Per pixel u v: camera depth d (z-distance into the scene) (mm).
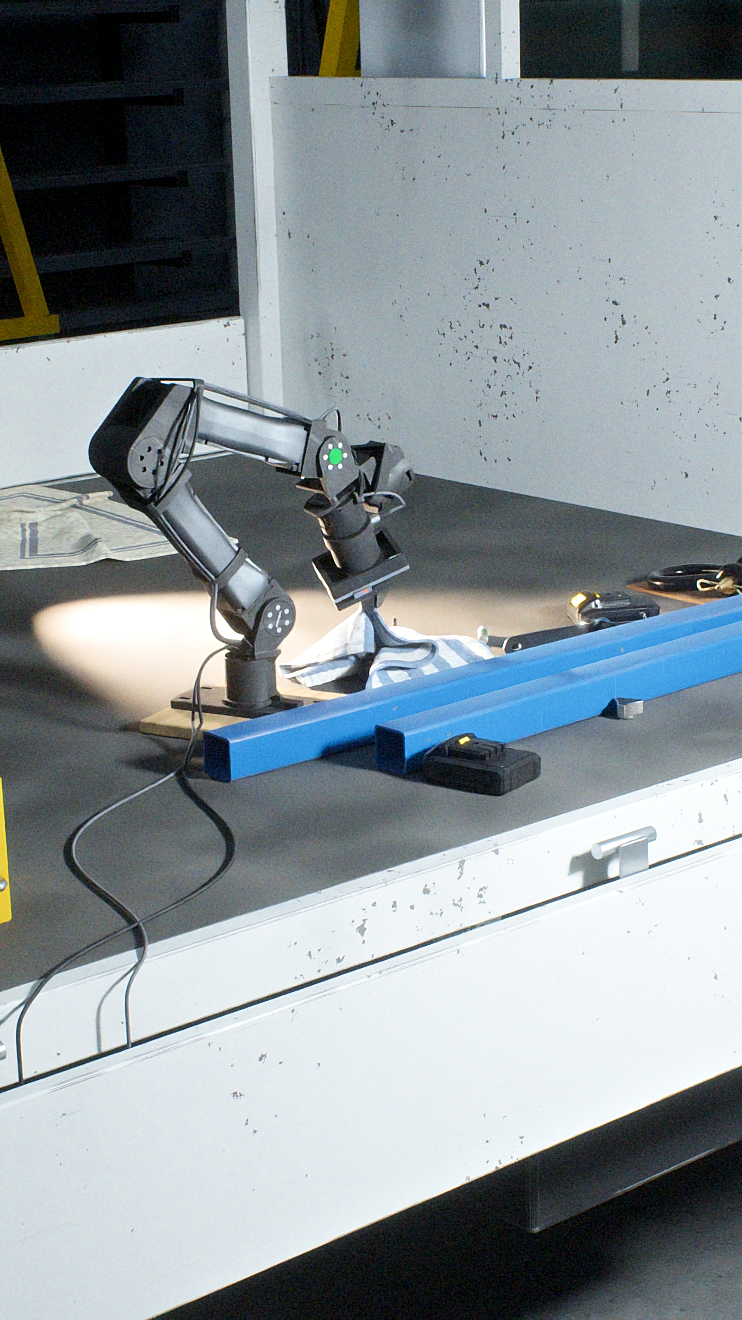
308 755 2734
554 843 2498
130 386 2755
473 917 2443
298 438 2823
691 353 3796
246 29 4426
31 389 4321
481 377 4182
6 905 2287
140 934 2248
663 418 3869
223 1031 2169
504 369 4134
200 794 2638
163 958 2201
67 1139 2079
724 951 2587
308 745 2731
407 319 4304
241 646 2839
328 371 4505
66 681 3095
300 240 4494
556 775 2664
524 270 4050
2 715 2955
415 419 4339
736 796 2668
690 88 3692
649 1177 2849
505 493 4165
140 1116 2125
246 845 2474
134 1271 2146
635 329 3879
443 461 4302
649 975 2518
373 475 2899
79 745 2826
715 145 3678
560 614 3348
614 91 3813
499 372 4145
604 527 3878
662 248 3801
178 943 2223
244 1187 2212
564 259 3972
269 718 2732
